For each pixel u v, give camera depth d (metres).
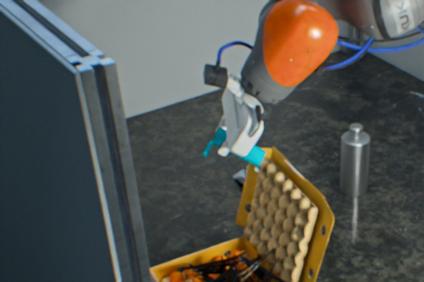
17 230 1.318
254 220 1.761
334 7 1.412
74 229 1.012
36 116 0.951
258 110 1.392
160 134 2.305
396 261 1.856
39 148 0.998
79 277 1.090
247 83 1.398
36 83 0.896
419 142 2.320
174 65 2.398
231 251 1.808
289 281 1.649
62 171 0.952
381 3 1.326
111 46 2.228
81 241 1.007
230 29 2.473
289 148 2.266
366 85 2.619
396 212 2.021
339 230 1.949
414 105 2.512
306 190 1.609
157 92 2.404
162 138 2.286
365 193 2.088
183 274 1.745
